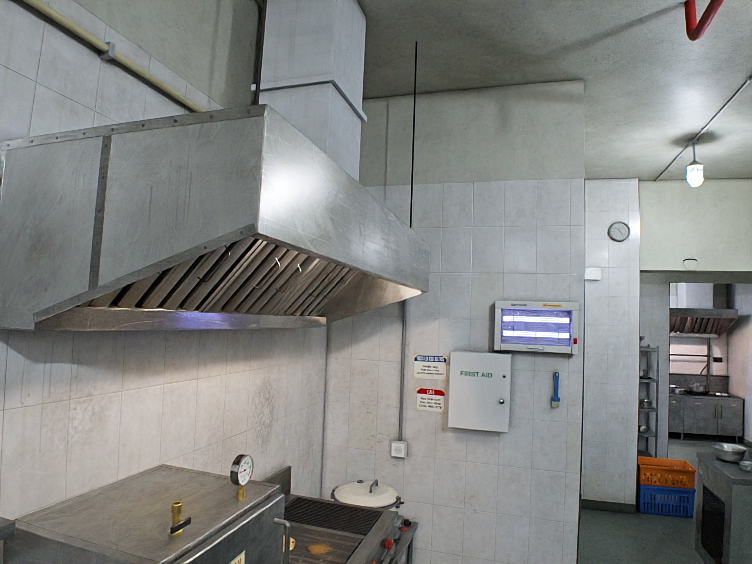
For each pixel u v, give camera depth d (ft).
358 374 10.351
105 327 4.077
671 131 11.691
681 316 24.783
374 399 10.200
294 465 9.123
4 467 3.796
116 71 4.874
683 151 12.833
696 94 9.709
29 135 3.981
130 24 5.019
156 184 3.184
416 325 10.065
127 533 3.617
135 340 5.247
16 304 3.507
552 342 9.213
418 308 10.082
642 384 20.669
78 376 4.527
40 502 4.108
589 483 15.259
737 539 9.406
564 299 9.240
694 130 11.525
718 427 24.432
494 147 9.884
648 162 14.041
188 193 3.097
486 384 9.064
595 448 15.299
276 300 6.690
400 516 9.118
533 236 9.510
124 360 5.094
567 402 9.068
